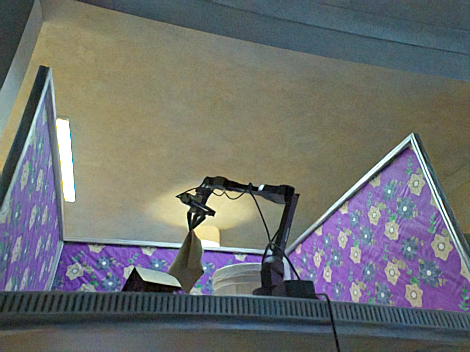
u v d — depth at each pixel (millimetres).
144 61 2550
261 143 3298
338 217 1956
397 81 2328
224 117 3010
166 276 1495
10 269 1200
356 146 3393
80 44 2440
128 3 1946
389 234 1588
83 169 3511
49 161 1487
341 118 3081
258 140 3262
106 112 2923
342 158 3532
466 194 3762
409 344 1265
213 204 4137
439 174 3822
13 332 806
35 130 1204
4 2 1715
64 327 825
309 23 2276
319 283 2046
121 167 3507
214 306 893
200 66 2595
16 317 798
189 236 1491
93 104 2852
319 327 977
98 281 2074
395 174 1605
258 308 917
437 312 1052
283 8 2241
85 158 3379
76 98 2801
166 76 2655
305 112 3004
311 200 4151
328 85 2785
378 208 1674
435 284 1351
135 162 3453
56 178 1648
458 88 2407
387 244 1592
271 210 4303
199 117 2999
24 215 1241
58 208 1850
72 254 2116
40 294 811
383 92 2873
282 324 961
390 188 1621
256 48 2081
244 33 2074
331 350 1333
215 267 2294
